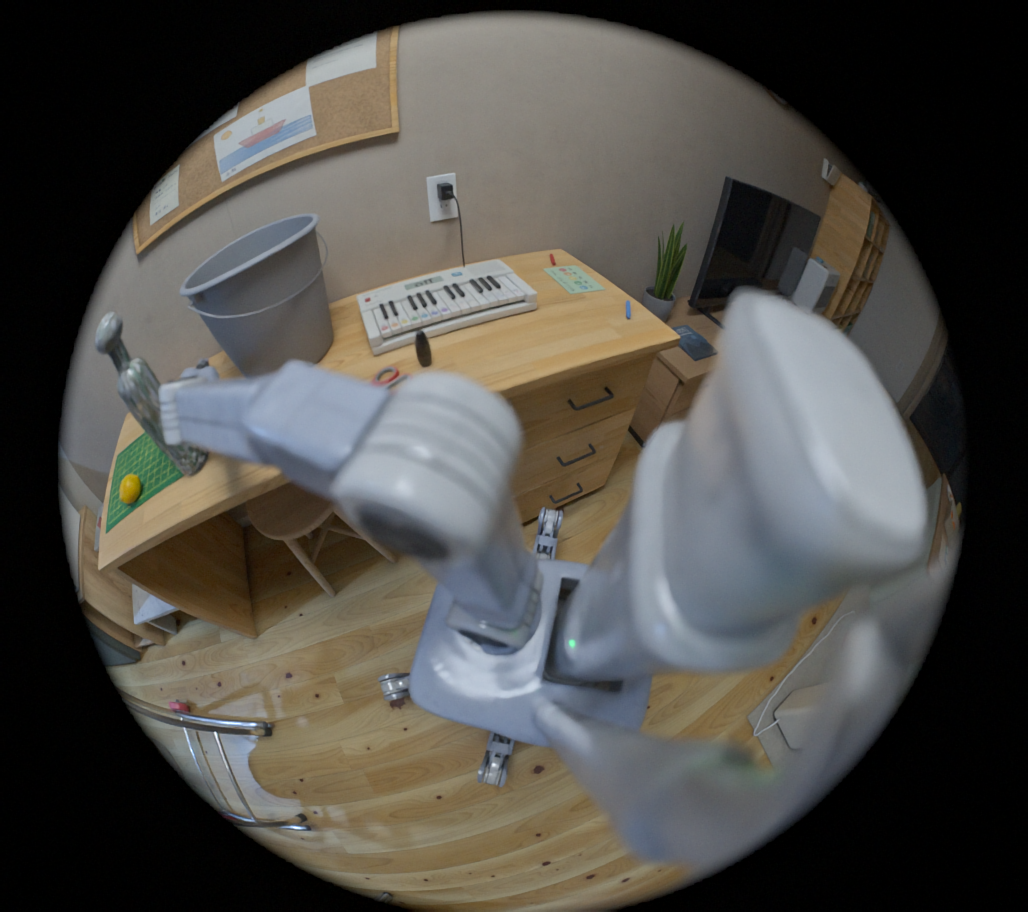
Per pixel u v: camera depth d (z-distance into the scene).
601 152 0.707
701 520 0.143
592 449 0.944
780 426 0.087
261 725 0.695
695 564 0.145
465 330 0.670
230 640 0.909
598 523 1.230
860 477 0.071
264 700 0.811
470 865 0.550
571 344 0.649
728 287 1.153
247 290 0.400
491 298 0.664
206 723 0.690
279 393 0.196
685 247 0.957
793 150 0.747
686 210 0.965
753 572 0.109
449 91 0.453
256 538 1.148
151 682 0.690
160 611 0.700
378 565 1.125
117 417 0.549
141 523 0.402
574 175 0.751
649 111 0.606
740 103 0.549
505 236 0.840
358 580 1.090
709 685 0.891
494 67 0.421
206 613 0.713
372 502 0.170
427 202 0.677
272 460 0.203
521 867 0.550
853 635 0.053
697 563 0.143
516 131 0.596
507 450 0.216
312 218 0.472
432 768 0.762
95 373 0.405
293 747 0.735
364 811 0.642
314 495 0.783
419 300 0.653
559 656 0.490
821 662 0.862
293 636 0.958
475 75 0.431
